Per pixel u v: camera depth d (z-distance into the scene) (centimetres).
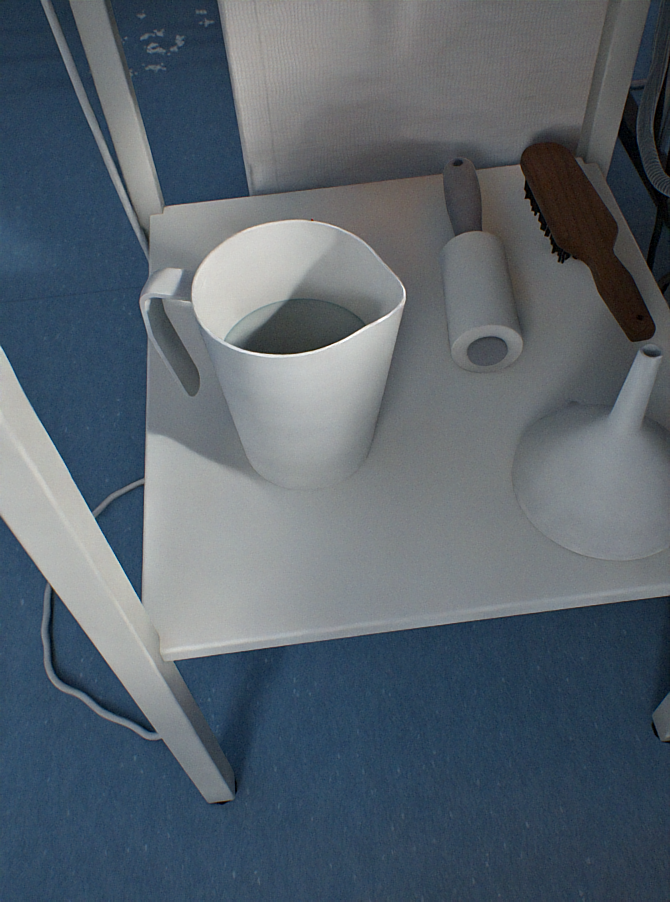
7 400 30.5
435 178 76.6
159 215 75.5
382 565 53.6
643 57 143.1
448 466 57.8
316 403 48.5
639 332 59.2
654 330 59.4
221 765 69.4
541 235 71.3
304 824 74.2
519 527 54.7
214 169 131.0
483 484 56.8
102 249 121.1
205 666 83.2
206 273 49.8
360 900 70.5
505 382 62.0
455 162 72.5
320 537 55.0
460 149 78.2
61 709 81.4
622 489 51.2
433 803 74.6
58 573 39.2
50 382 106.4
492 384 62.0
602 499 51.6
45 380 106.7
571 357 63.1
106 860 73.3
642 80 116.5
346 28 67.8
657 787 74.5
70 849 74.0
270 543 55.0
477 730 78.2
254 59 68.9
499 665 81.7
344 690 81.0
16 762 78.7
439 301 67.3
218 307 52.1
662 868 70.8
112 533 92.8
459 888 70.6
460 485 56.9
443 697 80.1
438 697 80.2
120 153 70.3
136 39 155.2
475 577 52.8
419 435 59.5
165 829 74.5
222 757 70.5
